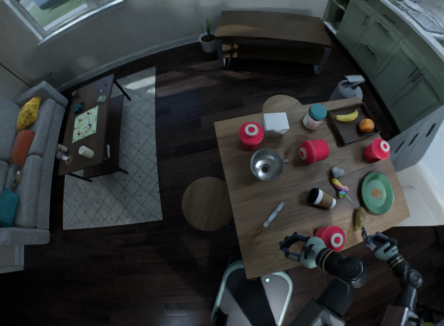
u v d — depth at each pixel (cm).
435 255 99.9
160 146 167.9
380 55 136.3
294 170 72.3
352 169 69.5
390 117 153.8
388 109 148.2
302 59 172.1
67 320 110.0
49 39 145.7
